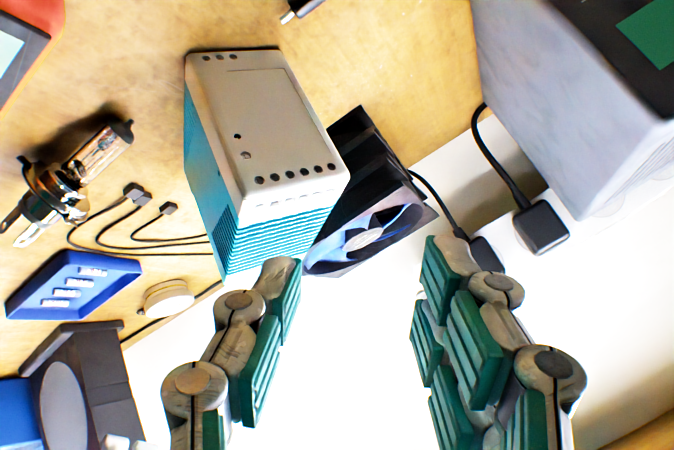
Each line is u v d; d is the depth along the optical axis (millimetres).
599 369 317
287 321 119
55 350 401
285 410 429
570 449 62
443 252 117
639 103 135
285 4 188
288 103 188
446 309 110
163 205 286
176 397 79
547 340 340
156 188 267
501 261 338
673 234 313
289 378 435
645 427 284
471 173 400
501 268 318
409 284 402
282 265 128
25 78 130
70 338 386
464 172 403
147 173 250
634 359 307
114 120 194
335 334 424
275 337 103
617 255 329
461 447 91
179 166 258
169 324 522
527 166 378
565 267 346
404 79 284
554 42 167
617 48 140
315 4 183
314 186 170
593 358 321
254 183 157
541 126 248
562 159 246
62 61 160
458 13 246
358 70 254
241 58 195
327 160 176
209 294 493
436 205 408
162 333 524
